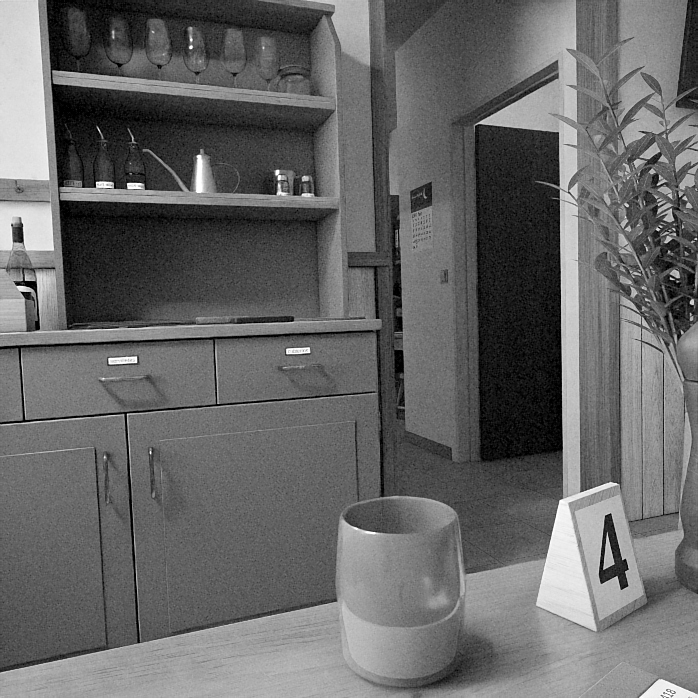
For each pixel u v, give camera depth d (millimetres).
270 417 1540
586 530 373
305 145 1977
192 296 1874
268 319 1605
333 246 1860
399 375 5185
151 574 1455
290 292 1983
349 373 1610
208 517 1493
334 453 1602
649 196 679
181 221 1852
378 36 2070
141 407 1429
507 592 414
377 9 2064
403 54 4087
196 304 1879
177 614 1478
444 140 3645
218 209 1735
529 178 3729
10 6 1694
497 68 3113
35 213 1740
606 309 2487
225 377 1495
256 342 1518
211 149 1873
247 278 1931
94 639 1413
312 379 1574
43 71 1500
